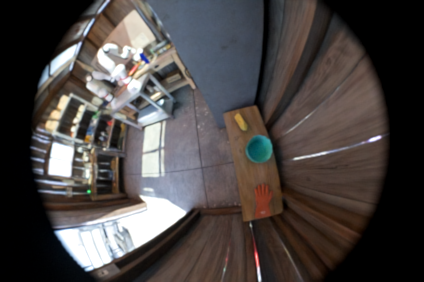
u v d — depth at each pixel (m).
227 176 1.133
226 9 0.161
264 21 0.239
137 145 1.791
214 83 0.578
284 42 0.233
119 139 1.926
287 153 0.566
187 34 0.258
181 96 1.758
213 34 0.274
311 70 0.187
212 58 0.400
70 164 0.624
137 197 1.440
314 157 0.294
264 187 0.586
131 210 0.997
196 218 0.914
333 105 0.150
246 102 0.824
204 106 1.518
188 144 1.408
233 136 0.782
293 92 0.338
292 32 0.156
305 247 0.143
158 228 1.147
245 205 0.605
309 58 0.152
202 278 0.176
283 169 0.653
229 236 0.541
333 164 0.178
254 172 0.659
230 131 0.801
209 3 0.136
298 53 0.158
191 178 1.253
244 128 0.735
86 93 1.029
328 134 0.199
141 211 1.153
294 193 0.434
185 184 1.252
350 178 0.091
